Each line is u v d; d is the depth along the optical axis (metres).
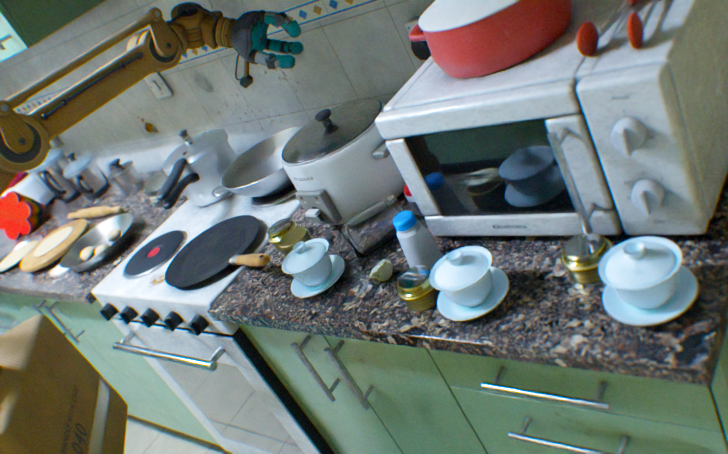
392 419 1.395
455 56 1.025
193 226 1.845
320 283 1.274
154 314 1.643
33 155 1.174
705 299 0.850
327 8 1.542
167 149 2.330
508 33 0.975
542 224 1.059
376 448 1.543
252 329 1.471
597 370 0.873
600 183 0.950
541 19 0.976
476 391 1.146
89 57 1.203
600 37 0.922
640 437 0.987
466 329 1.011
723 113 0.981
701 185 0.906
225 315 1.395
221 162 1.864
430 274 1.041
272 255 1.498
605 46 0.922
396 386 1.289
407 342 1.079
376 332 1.111
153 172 2.465
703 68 0.914
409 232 1.137
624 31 0.929
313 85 1.734
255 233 1.578
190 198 1.912
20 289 2.115
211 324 1.510
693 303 0.854
